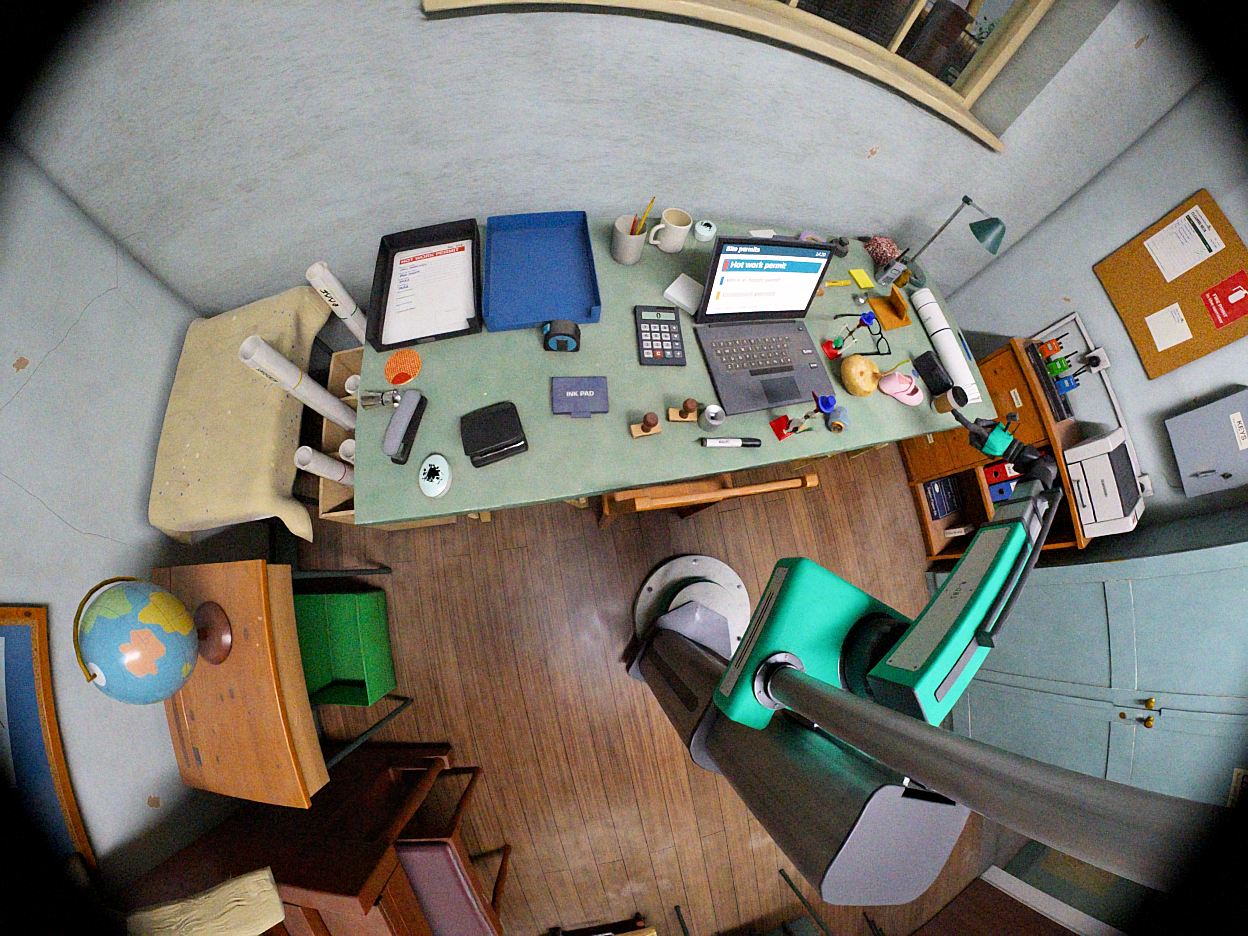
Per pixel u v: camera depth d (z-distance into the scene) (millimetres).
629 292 830
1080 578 750
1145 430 665
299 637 928
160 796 271
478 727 1105
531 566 1326
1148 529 623
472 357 723
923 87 546
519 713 1149
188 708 415
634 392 752
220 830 340
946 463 1437
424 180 688
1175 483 543
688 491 1035
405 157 613
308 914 268
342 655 1084
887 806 238
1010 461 593
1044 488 482
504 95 547
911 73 590
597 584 1342
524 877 906
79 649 179
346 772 774
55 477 262
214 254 593
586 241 847
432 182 701
